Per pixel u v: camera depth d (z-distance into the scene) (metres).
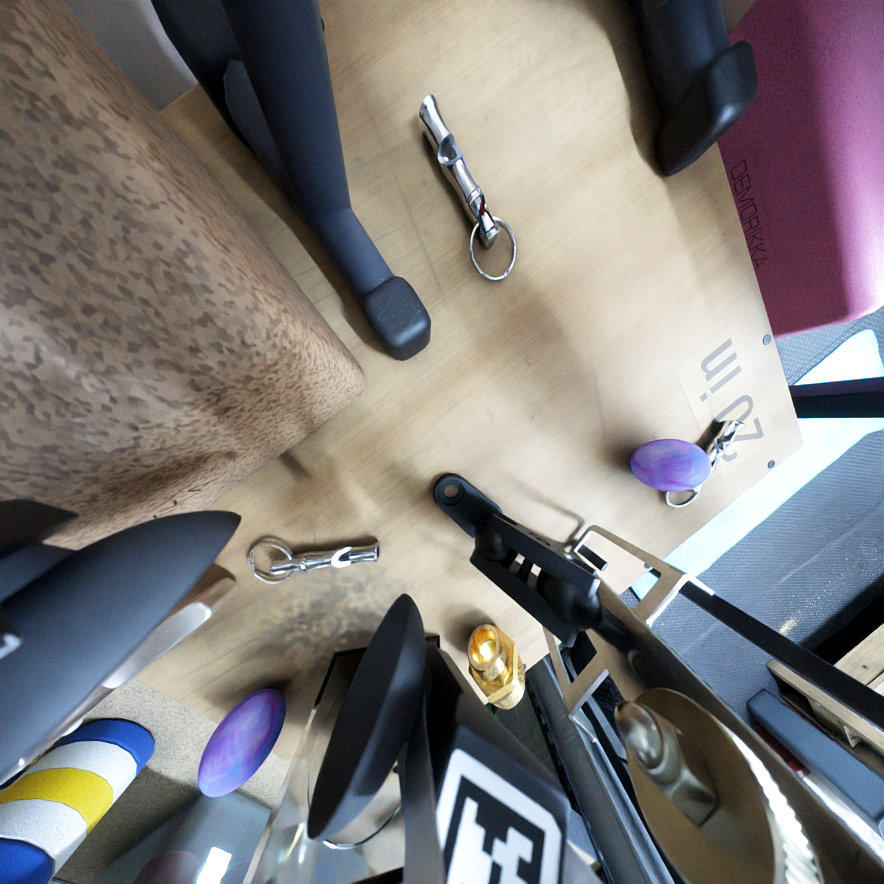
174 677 0.122
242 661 0.126
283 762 0.260
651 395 0.138
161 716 0.226
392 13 0.088
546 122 0.103
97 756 0.198
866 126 0.116
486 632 0.140
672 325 0.132
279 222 0.094
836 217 0.131
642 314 0.128
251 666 0.128
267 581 0.116
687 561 1.011
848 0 0.103
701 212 0.122
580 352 0.126
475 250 0.108
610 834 0.448
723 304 0.135
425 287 0.107
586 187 0.111
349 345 0.106
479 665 0.122
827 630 1.309
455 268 0.108
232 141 0.087
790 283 0.157
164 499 0.066
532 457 0.133
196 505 0.088
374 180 0.097
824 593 1.238
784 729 1.178
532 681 0.704
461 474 0.127
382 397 0.113
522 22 0.095
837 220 0.131
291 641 0.129
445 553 0.135
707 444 0.148
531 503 0.138
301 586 0.124
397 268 0.104
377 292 0.082
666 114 0.103
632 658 0.071
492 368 0.119
